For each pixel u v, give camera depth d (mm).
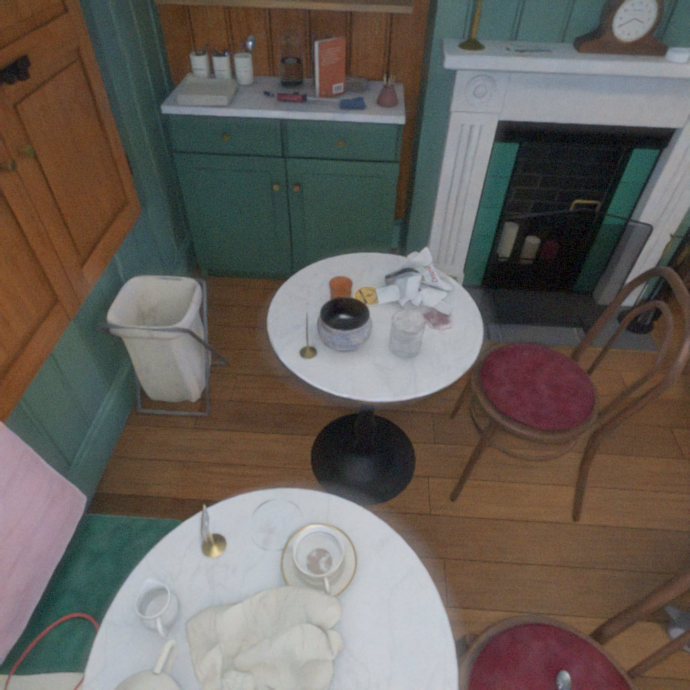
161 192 2296
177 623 849
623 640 1507
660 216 2233
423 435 2008
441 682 797
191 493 1812
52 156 1442
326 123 2033
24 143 1316
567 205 2611
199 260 2563
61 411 1608
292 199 2285
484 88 1883
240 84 2207
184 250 2589
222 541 943
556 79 1869
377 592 890
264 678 793
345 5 1875
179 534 956
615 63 1706
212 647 798
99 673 796
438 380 1240
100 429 1820
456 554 1677
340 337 1247
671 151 2036
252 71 2193
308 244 2449
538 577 1630
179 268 2518
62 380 1608
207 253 2528
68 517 1165
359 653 823
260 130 2069
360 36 2177
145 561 920
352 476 1836
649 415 2100
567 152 2413
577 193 2558
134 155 2008
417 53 2212
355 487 1815
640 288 2505
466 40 1771
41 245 1409
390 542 953
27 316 1372
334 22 2146
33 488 1075
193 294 1885
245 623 822
